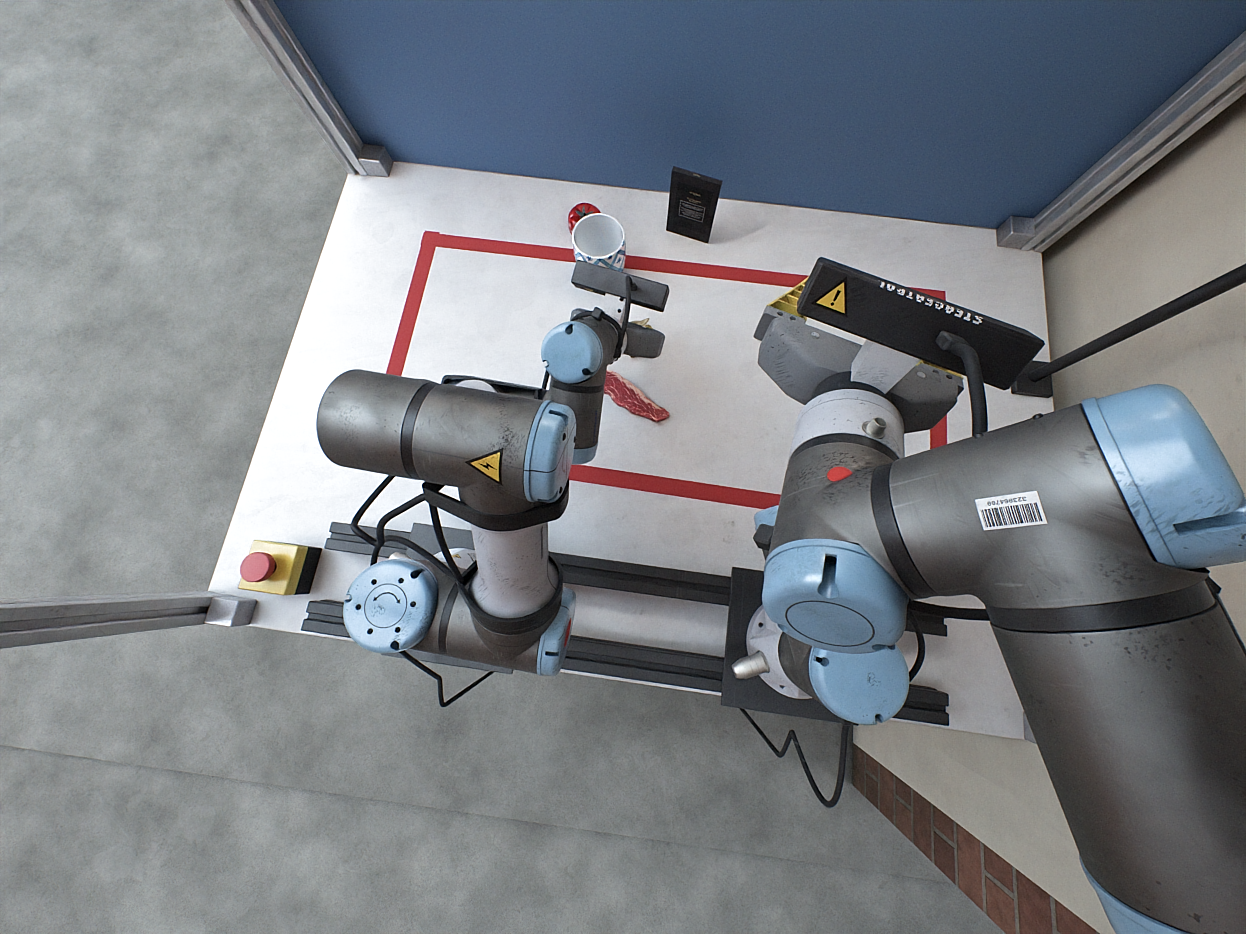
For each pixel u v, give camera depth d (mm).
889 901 1302
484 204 870
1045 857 741
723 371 791
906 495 195
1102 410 160
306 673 1428
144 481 1570
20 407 1633
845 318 269
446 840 1338
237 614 671
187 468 1580
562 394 522
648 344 647
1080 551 155
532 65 685
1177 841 140
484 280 832
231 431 1611
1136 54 574
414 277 834
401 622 457
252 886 1313
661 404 777
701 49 634
